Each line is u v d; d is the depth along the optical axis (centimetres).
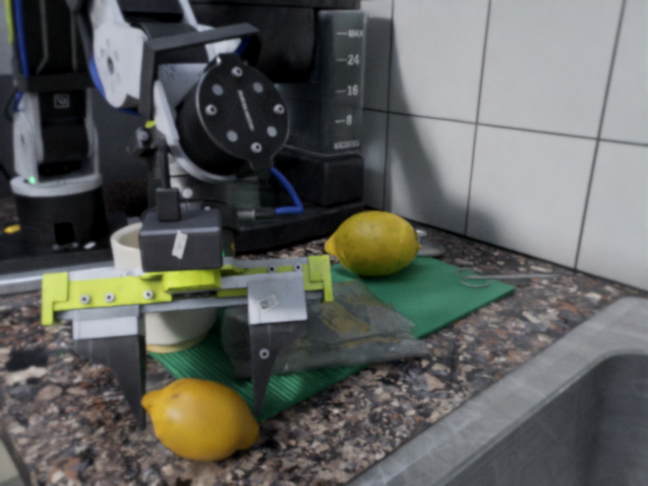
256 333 36.8
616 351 49.1
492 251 71.9
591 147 61.7
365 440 38.1
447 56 72.8
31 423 39.7
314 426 39.4
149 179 38.4
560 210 65.9
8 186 93.4
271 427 39.3
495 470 38.8
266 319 36.8
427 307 55.8
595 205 62.7
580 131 62.3
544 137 65.4
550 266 67.4
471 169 74.0
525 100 66.2
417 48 76.0
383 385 44.1
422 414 40.8
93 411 40.9
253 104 33.9
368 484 33.9
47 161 60.8
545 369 46.1
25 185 62.3
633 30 56.3
